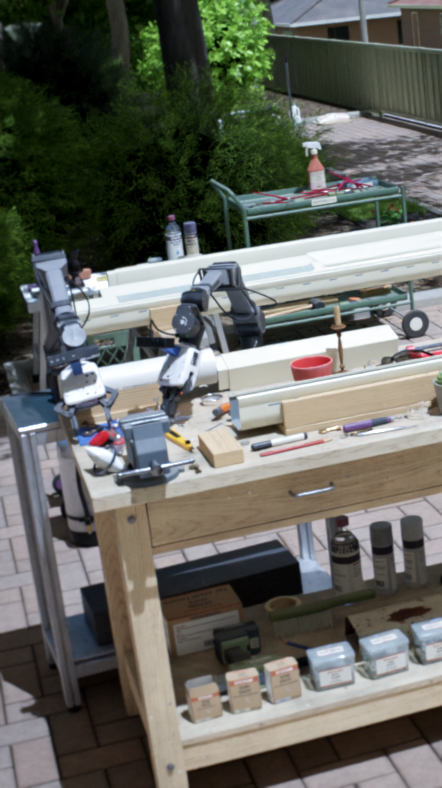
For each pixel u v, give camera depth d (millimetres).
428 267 5097
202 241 8373
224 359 3615
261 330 3916
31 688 3935
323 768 3418
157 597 3093
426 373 3311
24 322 8137
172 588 3935
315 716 3305
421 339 7163
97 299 4999
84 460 3178
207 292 3459
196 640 3602
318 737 3560
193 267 5451
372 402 3272
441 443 3258
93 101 11376
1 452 6007
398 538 4753
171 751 3182
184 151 8462
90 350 3273
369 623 3533
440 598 3622
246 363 3593
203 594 3702
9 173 8169
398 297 7165
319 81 19478
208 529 3109
